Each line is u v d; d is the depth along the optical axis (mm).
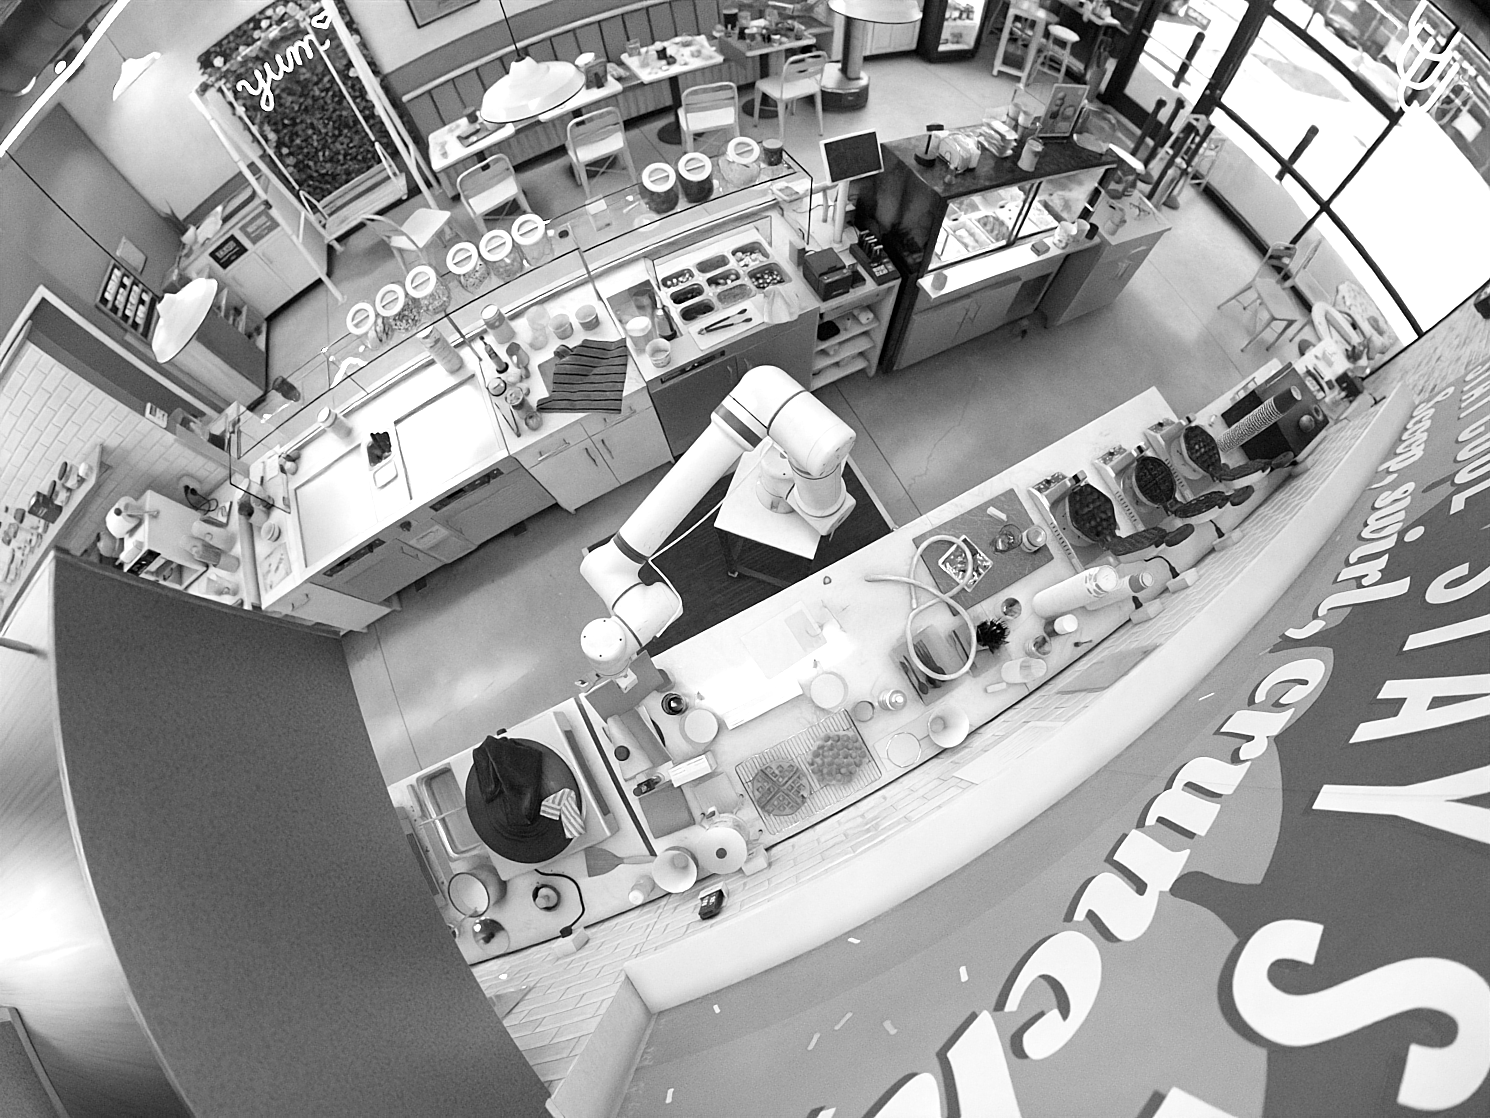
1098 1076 332
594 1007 860
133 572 1559
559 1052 688
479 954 1496
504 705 2637
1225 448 1930
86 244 1479
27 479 1062
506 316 2287
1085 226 2254
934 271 2262
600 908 1558
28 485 1081
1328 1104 118
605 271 2360
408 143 3178
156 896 237
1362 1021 160
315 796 525
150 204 2129
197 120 1929
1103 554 1763
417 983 490
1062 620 1651
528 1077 530
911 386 3088
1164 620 1467
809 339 2478
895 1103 446
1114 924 566
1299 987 254
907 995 680
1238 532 1647
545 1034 779
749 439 1207
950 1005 601
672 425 2591
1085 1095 317
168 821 295
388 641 2739
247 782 427
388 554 2242
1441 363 1423
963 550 1847
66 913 158
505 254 1765
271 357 3410
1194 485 1852
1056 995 501
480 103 3327
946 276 2188
